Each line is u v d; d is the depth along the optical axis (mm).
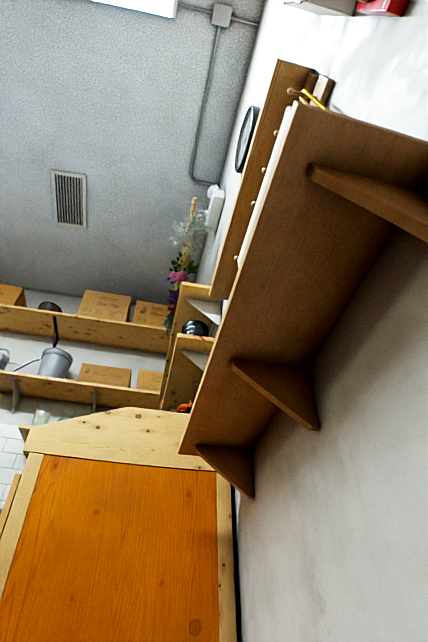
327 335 611
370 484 427
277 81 857
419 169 398
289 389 623
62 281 3130
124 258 2964
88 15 1770
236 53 1919
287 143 380
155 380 2505
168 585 793
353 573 423
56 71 1962
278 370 650
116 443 1023
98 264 3004
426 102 417
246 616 748
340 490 490
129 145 2298
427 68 420
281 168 401
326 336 614
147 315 2880
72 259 2961
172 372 1549
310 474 586
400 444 388
